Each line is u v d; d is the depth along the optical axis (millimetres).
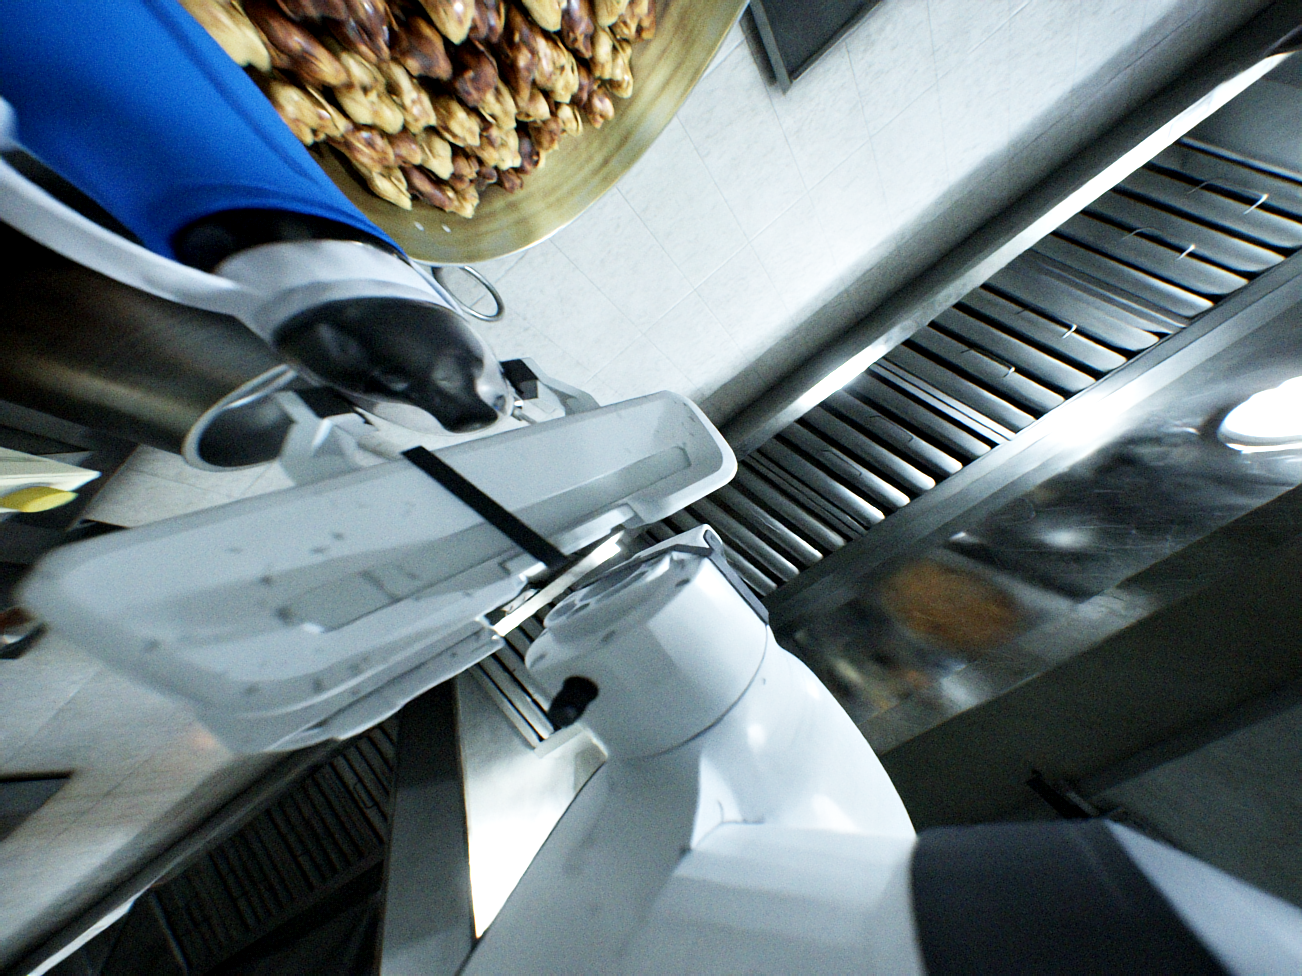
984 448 760
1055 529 693
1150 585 424
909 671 674
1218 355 736
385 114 252
